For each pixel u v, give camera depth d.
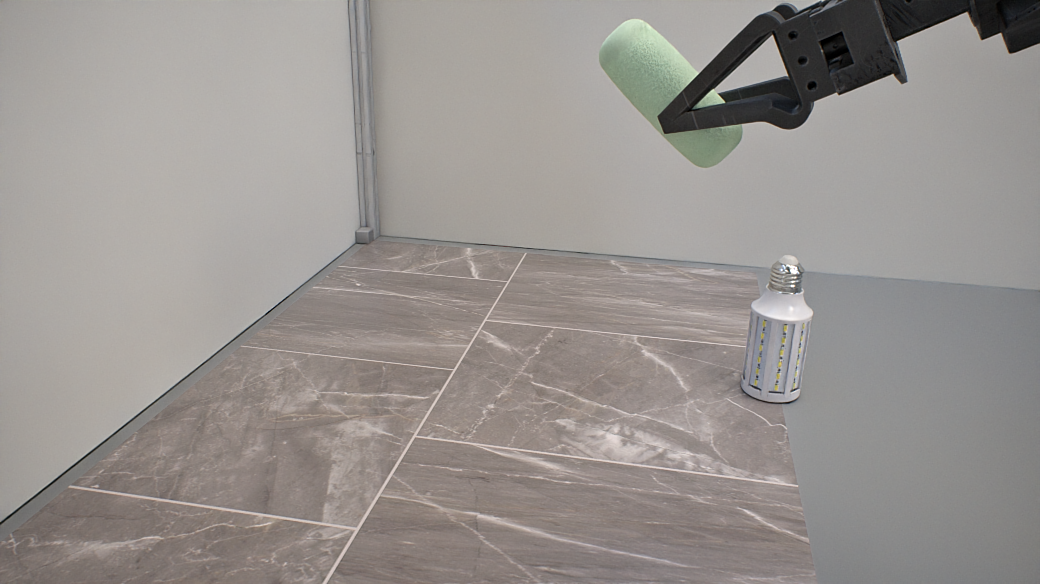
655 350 0.785
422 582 0.483
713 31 0.930
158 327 0.672
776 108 0.380
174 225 0.681
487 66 0.994
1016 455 0.628
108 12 0.582
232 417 0.654
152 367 0.669
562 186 1.029
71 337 0.575
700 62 0.944
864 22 0.327
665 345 0.796
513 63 0.987
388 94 1.031
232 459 0.599
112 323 0.616
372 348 0.776
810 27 0.362
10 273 0.517
